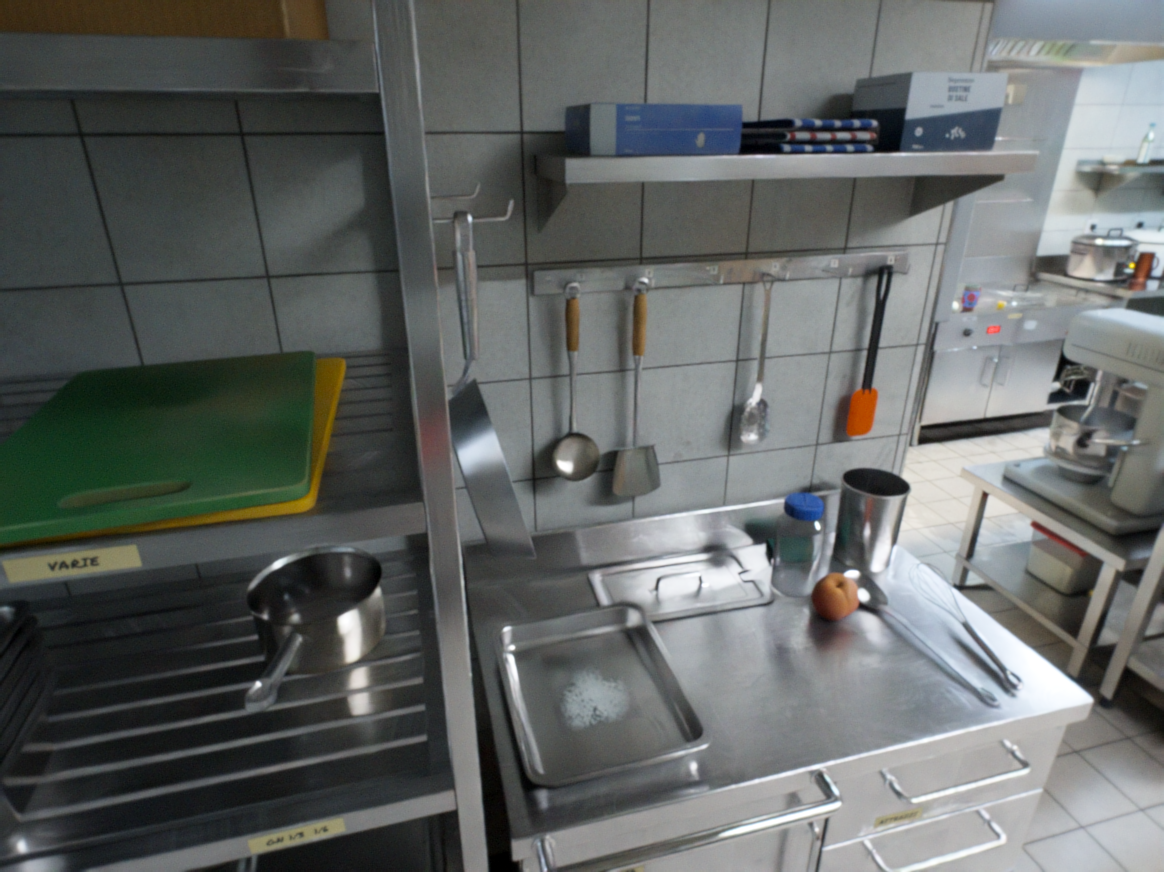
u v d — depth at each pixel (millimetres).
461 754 778
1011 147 4213
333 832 777
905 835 1090
